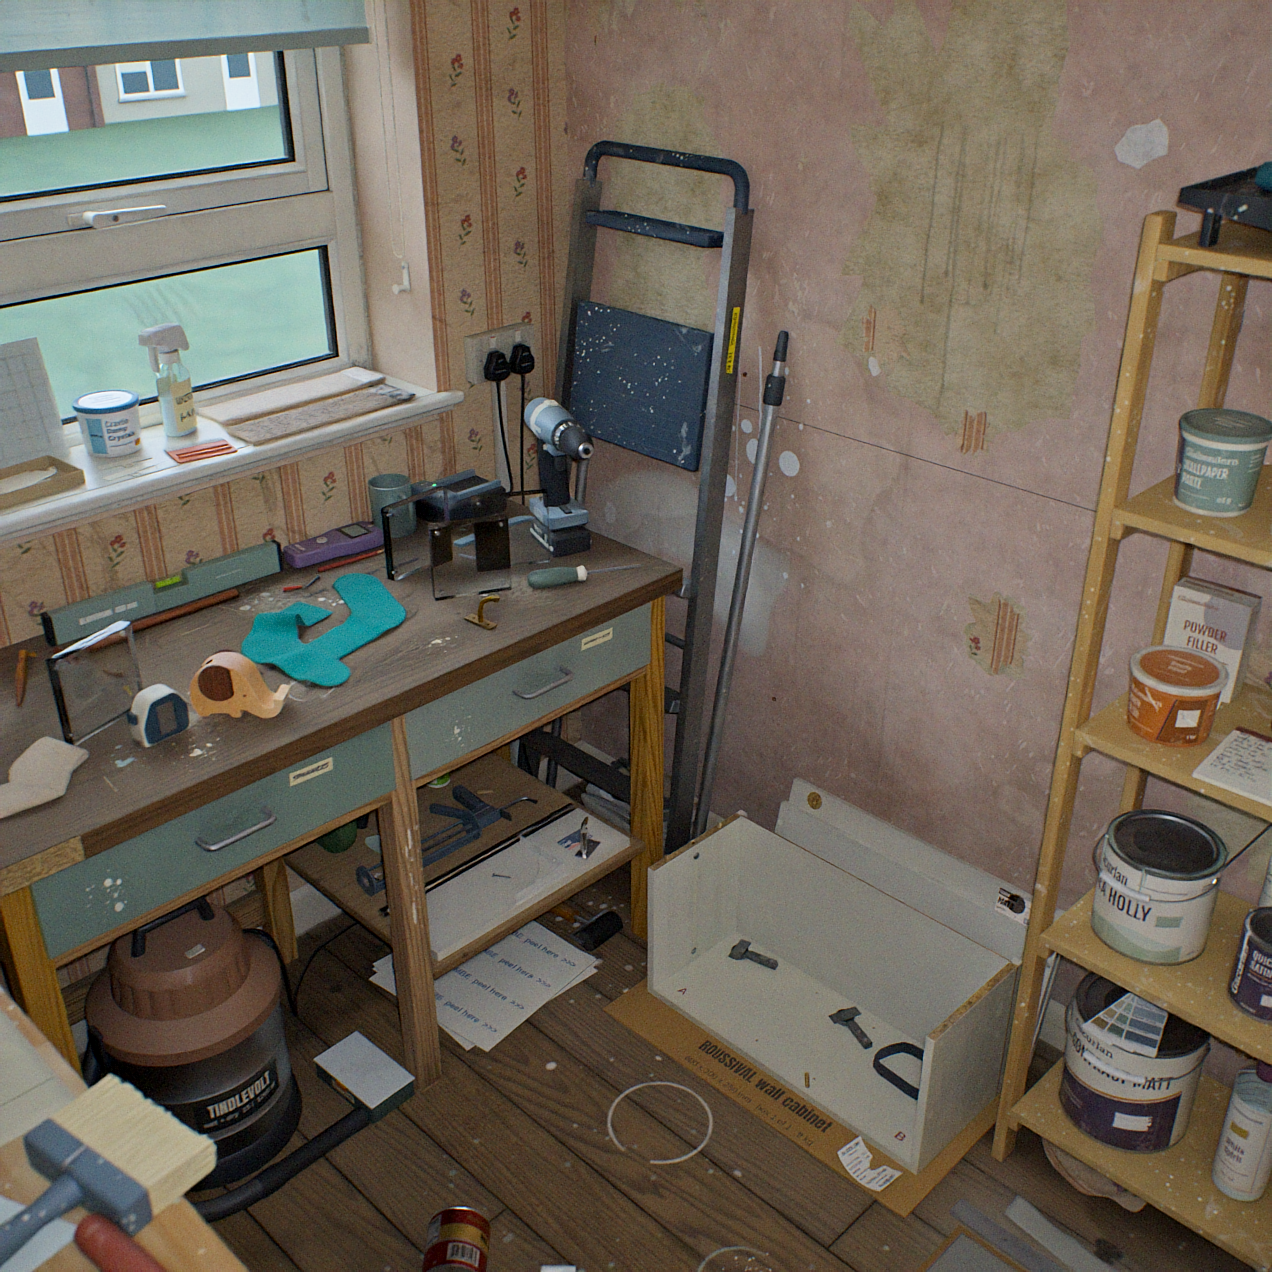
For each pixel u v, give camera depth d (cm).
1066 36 185.2
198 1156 121.6
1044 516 212.3
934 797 247.6
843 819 262.9
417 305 251.0
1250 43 169.5
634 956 268.0
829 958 254.7
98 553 218.0
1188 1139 213.1
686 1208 216.5
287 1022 252.4
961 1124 228.4
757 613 264.0
